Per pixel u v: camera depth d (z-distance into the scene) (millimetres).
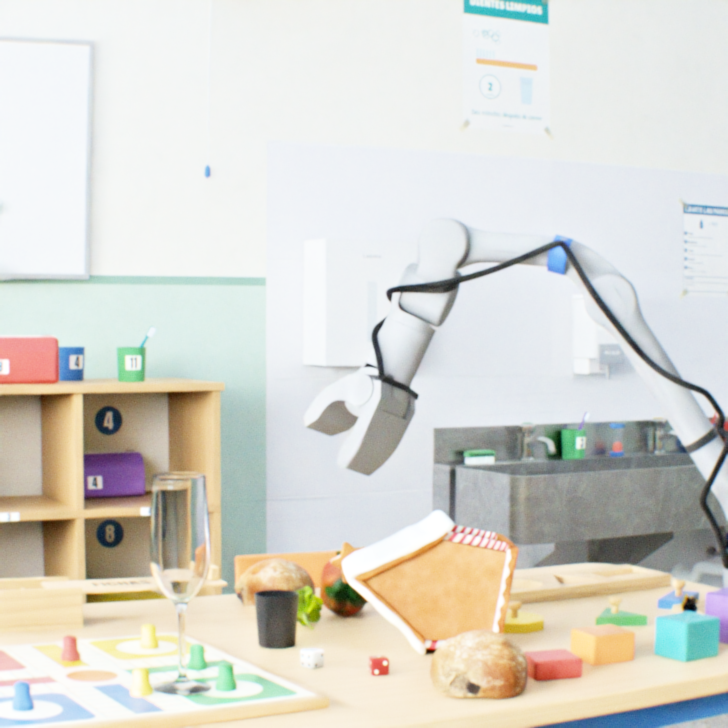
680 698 1491
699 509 3983
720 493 1812
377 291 3860
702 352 4536
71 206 3611
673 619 1591
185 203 3765
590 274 1864
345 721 1351
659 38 4441
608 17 4352
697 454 1817
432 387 4101
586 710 1436
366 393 1875
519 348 4227
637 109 4404
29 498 3488
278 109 3874
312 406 1929
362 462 1891
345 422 1956
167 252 3746
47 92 3573
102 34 3650
